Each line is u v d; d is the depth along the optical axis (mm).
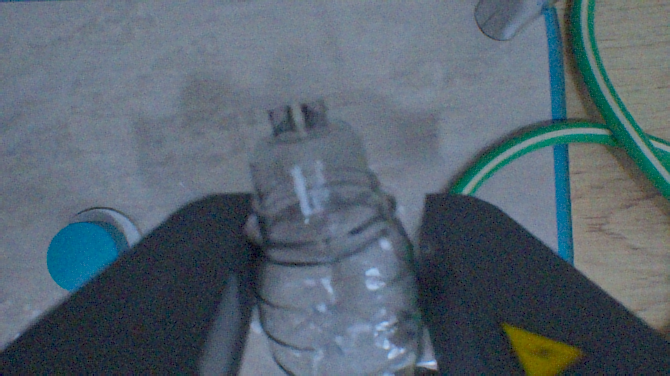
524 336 62
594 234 228
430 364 225
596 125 220
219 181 230
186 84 232
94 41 233
